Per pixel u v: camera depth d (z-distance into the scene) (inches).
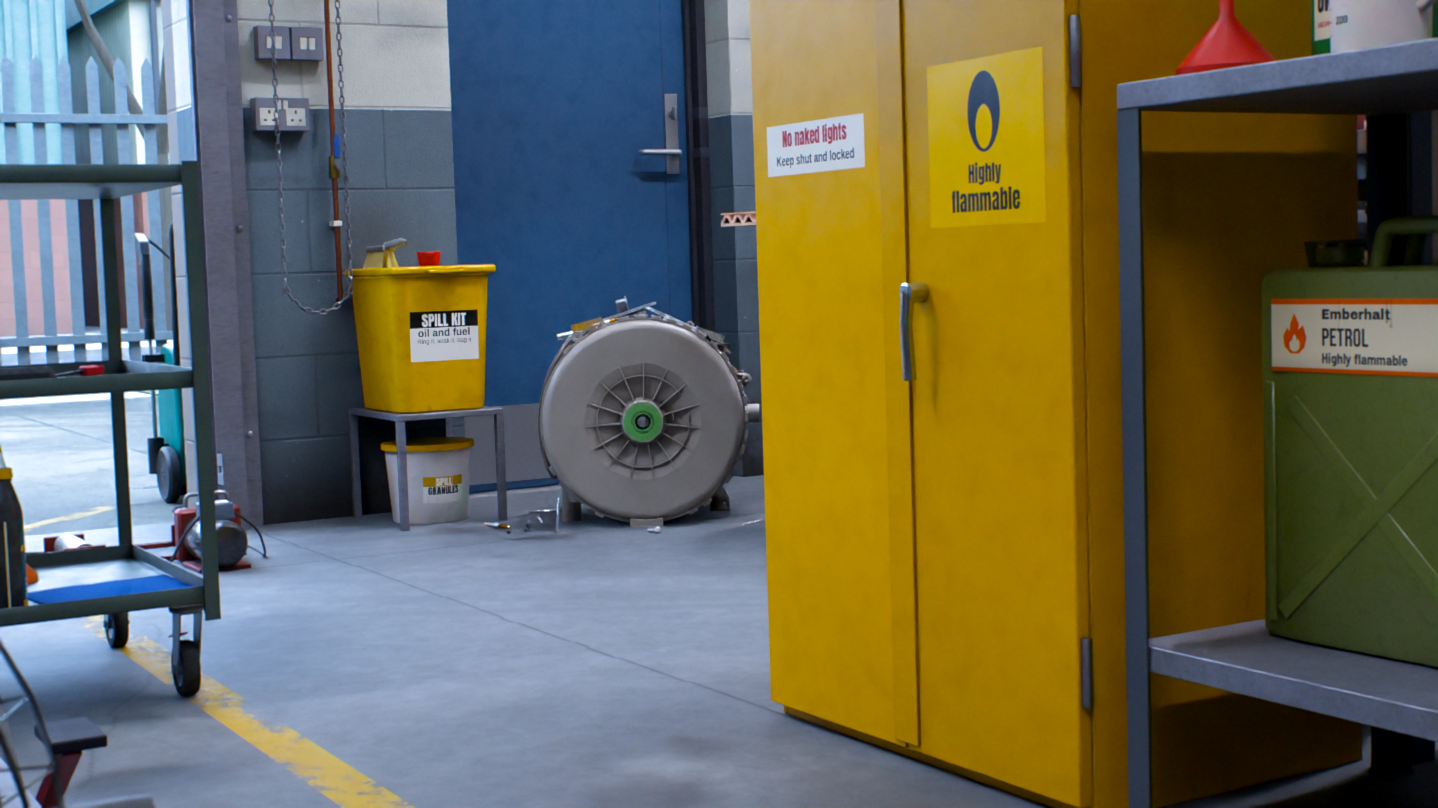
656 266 231.07
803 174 101.82
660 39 229.96
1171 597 87.69
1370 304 77.80
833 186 99.40
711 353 187.47
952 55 89.94
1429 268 75.78
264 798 94.41
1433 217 76.08
